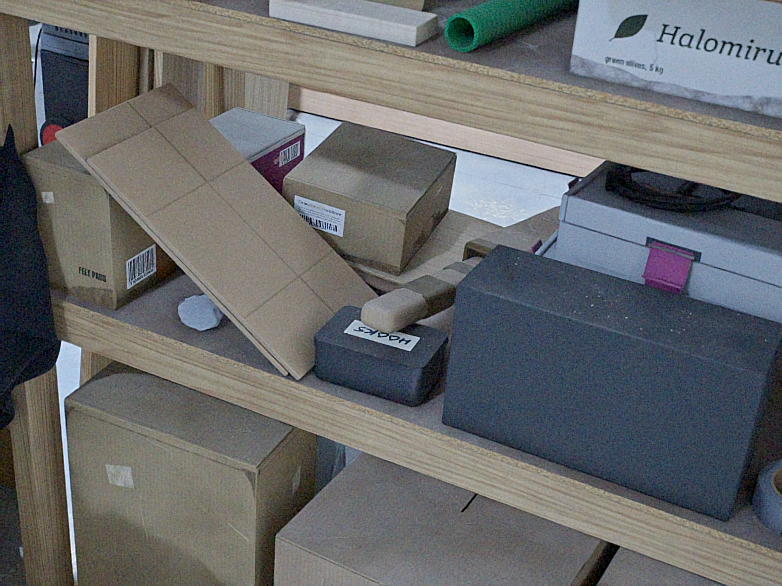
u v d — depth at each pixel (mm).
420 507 1750
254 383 1548
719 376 1256
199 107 2135
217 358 1562
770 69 1120
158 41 1389
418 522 1720
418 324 1544
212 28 1347
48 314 1634
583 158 3784
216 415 1765
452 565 1644
